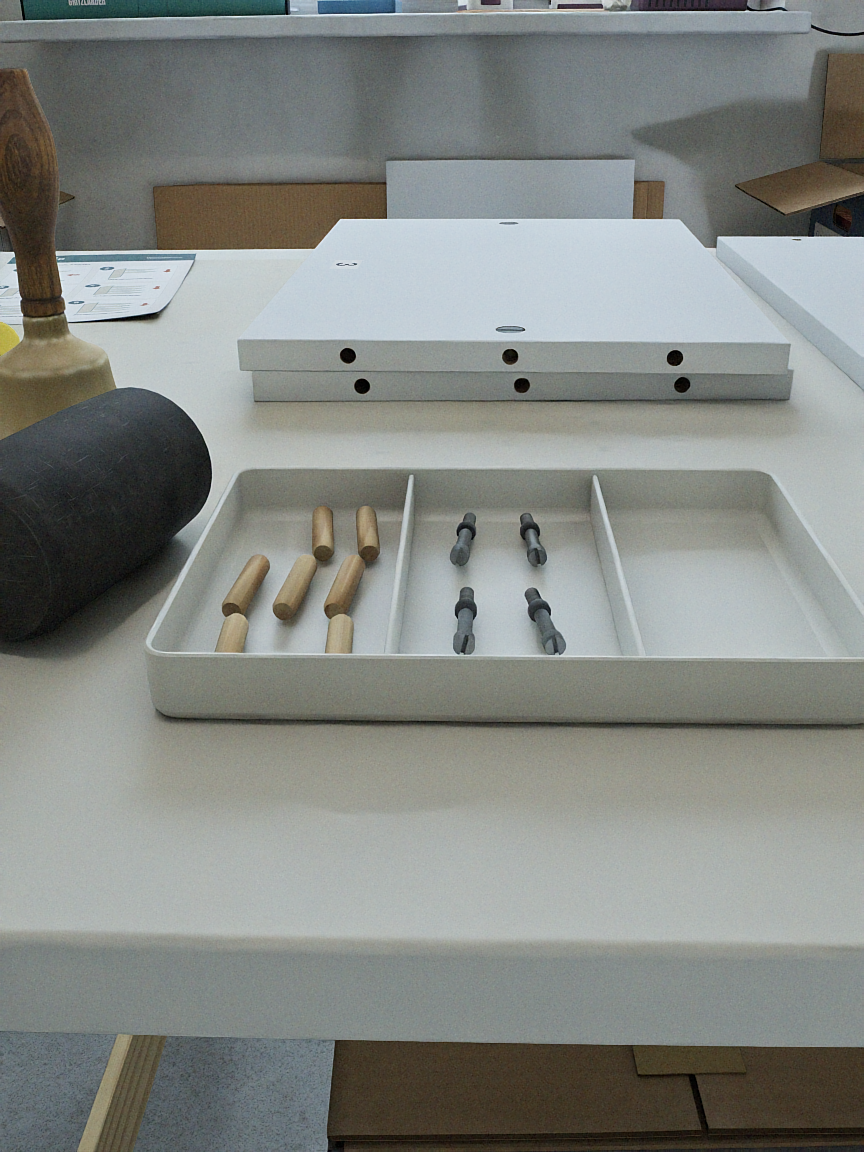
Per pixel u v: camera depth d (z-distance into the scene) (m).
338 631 0.325
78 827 0.264
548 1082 0.485
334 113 1.827
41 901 0.241
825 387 0.575
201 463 0.393
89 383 0.434
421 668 0.292
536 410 0.545
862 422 0.525
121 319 0.725
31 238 0.415
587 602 0.360
